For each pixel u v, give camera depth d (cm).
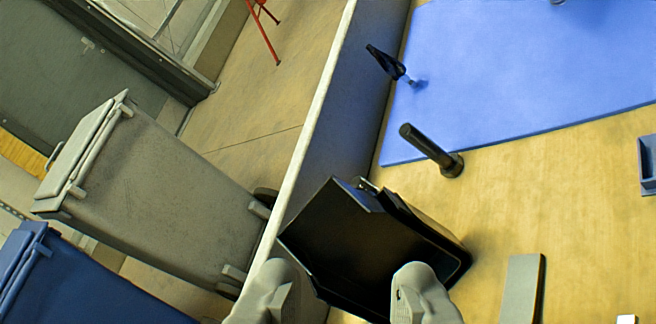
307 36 318.4
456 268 30.7
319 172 43.1
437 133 42.1
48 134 338.4
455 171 37.4
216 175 192.9
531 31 40.5
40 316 134.5
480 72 42.6
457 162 37.5
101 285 150.1
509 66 40.1
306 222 30.1
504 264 29.0
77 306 142.7
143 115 183.4
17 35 352.1
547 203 29.5
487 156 36.4
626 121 28.4
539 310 24.9
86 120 196.7
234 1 456.3
